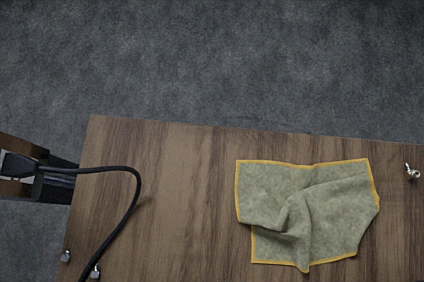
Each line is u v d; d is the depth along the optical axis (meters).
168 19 1.497
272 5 1.495
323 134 1.341
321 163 0.479
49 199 0.584
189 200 0.479
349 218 0.454
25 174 0.385
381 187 0.473
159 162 0.494
